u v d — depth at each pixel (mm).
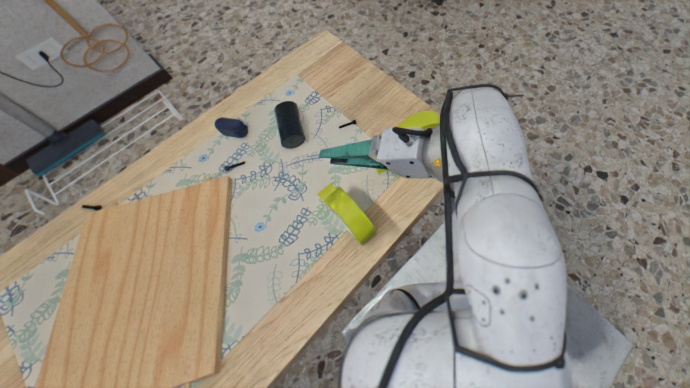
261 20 2102
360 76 905
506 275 265
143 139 1660
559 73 1821
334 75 909
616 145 1582
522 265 266
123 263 647
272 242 678
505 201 314
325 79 903
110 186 753
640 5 2094
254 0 2207
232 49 1974
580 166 1530
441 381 275
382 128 817
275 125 827
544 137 1614
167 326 589
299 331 597
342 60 937
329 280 640
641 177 1495
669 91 1740
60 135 1572
